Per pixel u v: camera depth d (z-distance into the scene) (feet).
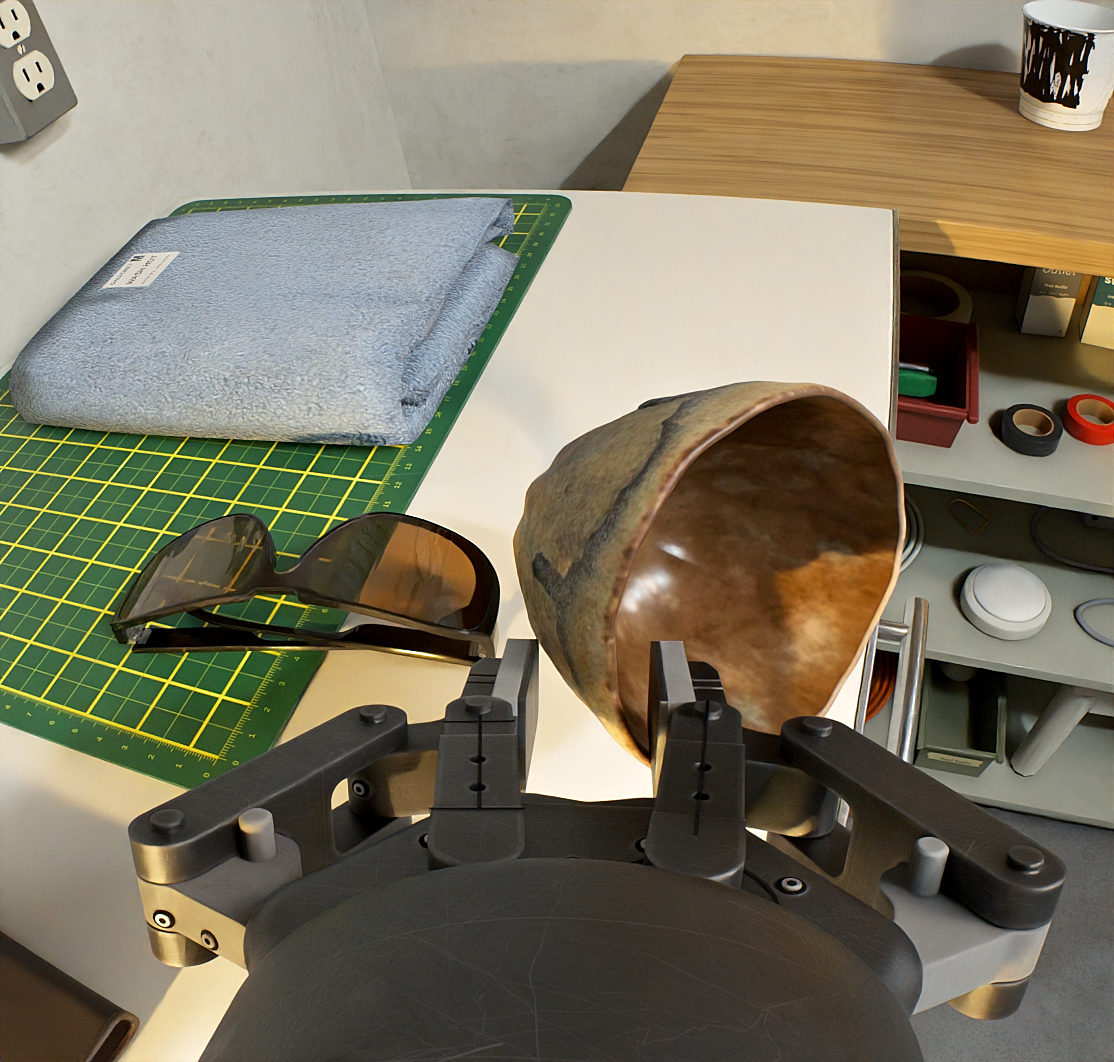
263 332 1.474
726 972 0.208
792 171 1.954
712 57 2.516
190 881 0.440
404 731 0.548
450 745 0.477
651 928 0.224
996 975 0.329
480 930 0.233
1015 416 2.235
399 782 0.547
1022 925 0.319
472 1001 0.206
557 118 2.995
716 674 0.608
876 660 3.758
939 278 2.657
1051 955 2.898
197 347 1.509
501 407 1.436
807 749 0.460
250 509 1.409
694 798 0.405
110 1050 0.893
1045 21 1.677
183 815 0.448
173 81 2.228
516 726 0.571
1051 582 2.765
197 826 0.446
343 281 1.539
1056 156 1.769
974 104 2.011
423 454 1.392
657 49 2.633
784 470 0.707
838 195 1.844
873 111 2.082
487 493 1.318
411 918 0.250
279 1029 0.229
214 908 0.417
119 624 1.207
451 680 1.122
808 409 0.623
